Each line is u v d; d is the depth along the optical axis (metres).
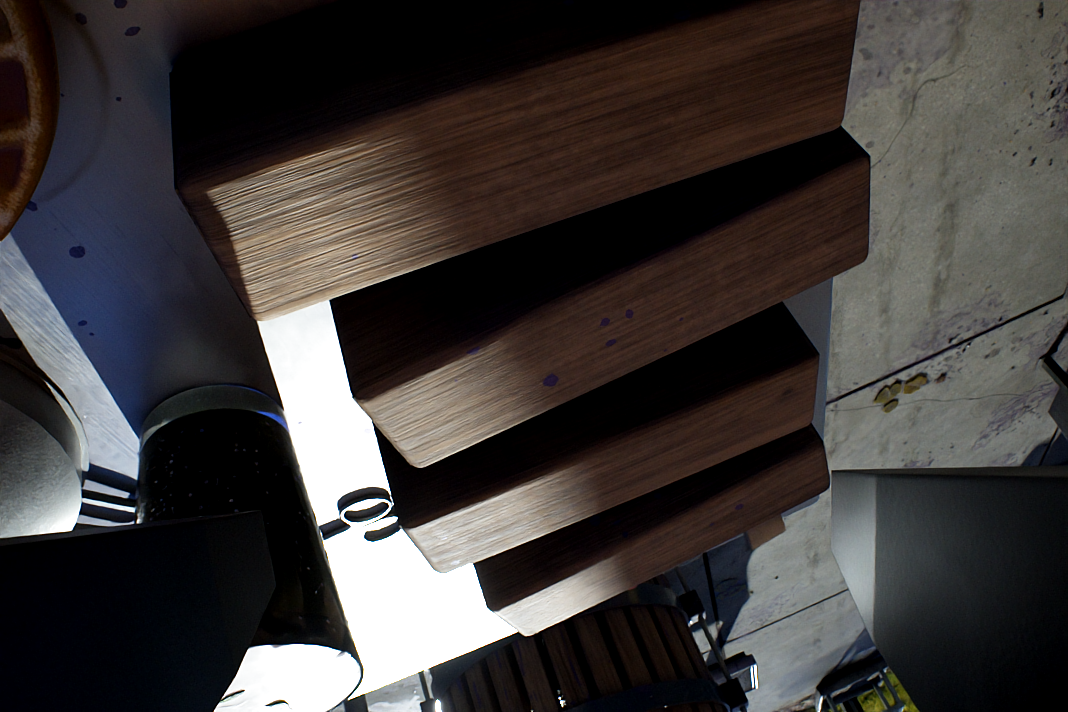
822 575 3.429
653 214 0.303
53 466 0.336
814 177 0.291
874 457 2.739
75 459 0.352
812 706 5.257
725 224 0.292
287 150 0.220
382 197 0.238
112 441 0.375
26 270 0.298
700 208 0.298
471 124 0.229
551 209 0.260
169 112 0.273
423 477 0.381
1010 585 0.060
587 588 0.473
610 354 0.322
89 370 0.341
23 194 0.236
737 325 0.392
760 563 3.100
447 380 0.304
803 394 0.390
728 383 0.375
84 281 0.310
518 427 0.386
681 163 0.263
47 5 0.237
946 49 1.530
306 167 0.223
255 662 0.289
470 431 0.331
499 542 0.402
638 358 0.330
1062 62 1.650
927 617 0.072
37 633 0.063
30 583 0.063
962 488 0.065
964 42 1.531
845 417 2.466
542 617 0.483
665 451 0.388
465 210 0.250
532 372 0.316
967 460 3.033
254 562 0.097
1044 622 0.056
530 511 0.390
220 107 0.236
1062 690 0.055
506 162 0.242
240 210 0.226
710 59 0.237
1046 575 0.055
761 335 0.386
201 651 0.084
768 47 0.240
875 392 2.413
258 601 0.097
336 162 0.225
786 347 0.379
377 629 0.590
